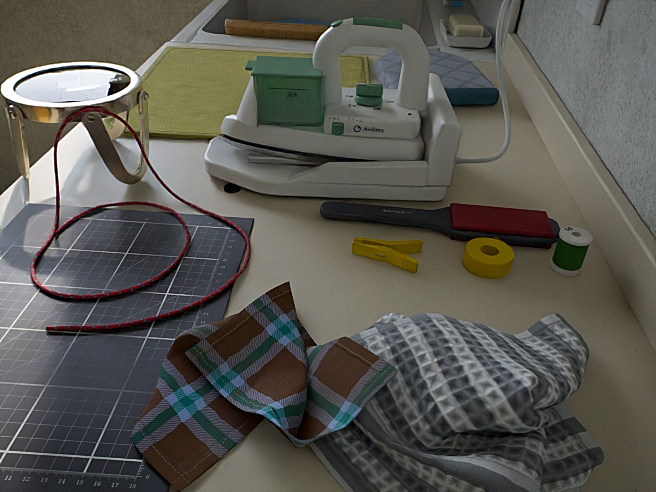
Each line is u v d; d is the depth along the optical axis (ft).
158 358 1.353
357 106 1.979
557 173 2.218
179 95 2.683
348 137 1.940
